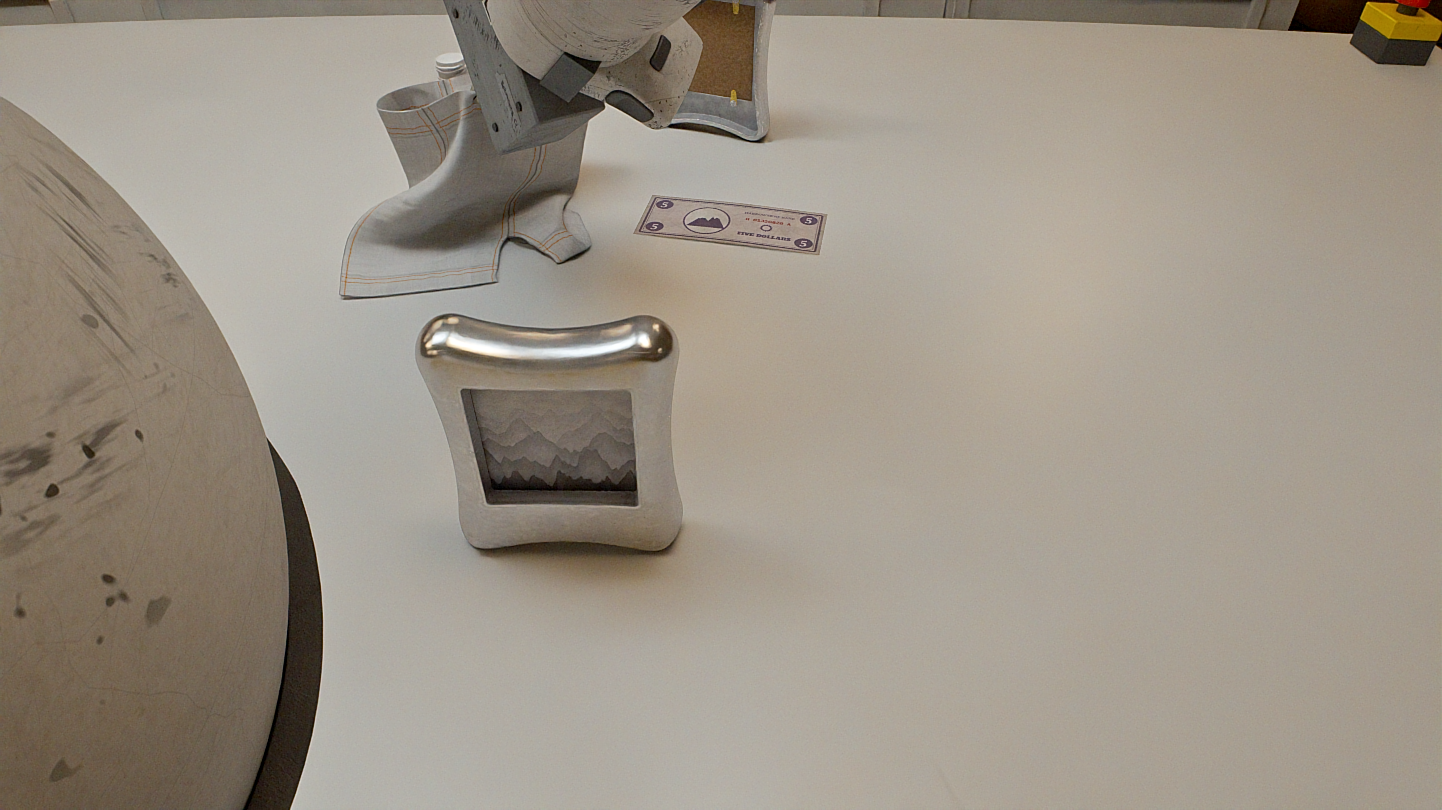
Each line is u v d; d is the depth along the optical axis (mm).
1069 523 540
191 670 71
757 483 560
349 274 706
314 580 109
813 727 442
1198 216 806
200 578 73
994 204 812
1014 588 504
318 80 992
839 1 1324
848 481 562
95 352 67
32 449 59
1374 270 749
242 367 633
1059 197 824
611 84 530
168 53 1053
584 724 441
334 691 451
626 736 437
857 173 849
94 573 62
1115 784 422
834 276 724
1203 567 516
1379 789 418
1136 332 678
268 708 88
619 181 831
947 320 684
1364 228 799
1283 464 578
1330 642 479
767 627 484
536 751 431
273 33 1097
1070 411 612
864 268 733
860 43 1088
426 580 502
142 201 799
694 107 898
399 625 481
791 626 485
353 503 542
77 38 1092
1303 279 736
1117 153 891
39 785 57
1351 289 727
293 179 829
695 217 784
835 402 615
